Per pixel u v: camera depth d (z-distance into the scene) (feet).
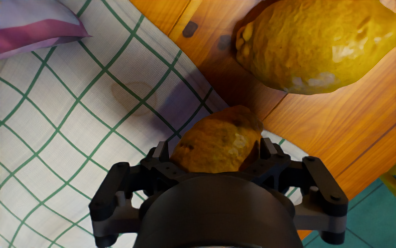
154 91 0.972
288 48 0.647
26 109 1.049
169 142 1.039
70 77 0.985
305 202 0.542
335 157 0.999
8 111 1.059
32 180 1.168
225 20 0.868
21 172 1.159
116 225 0.527
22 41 0.651
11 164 1.149
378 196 4.360
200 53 0.912
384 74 0.880
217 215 0.333
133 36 0.909
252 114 0.865
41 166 1.138
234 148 0.771
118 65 0.951
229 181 0.408
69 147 1.091
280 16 0.666
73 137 1.073
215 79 0.938
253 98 0.949
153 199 0.537
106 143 1.069
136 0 0.873
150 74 0.951
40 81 1.002
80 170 1.126
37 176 1.158
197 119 0.990
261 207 0.369
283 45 0.654
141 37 0.907
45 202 1.200
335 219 0.498
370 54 0.601
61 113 1.040
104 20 0.901
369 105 0.920
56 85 1.001
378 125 0.941
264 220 0.343
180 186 0.418
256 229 0.320
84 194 1.168
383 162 0.988
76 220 1.225
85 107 1.022
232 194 0.377
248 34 0.743
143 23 0.891
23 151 1.119
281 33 0.655
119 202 0.558
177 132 1.021
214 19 0.870
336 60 0.605
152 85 0.965
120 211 0.545
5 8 0.637
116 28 0.906
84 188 1.157
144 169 0.670
